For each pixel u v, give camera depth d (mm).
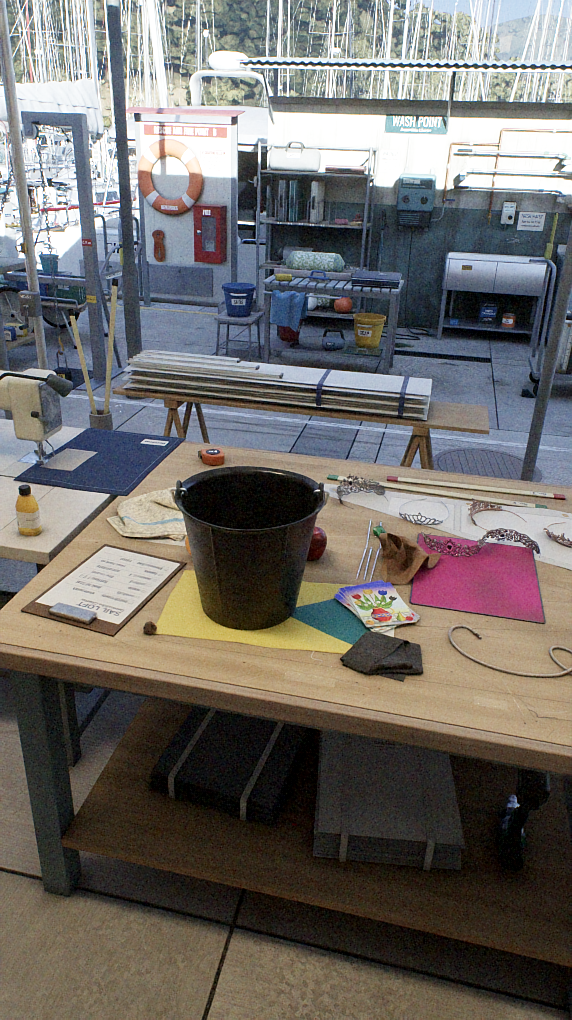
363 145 7362
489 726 1296
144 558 1768
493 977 1700
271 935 1776
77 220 11792
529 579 1748
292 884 1653
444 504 2103
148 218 8101
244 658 1443
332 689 1369
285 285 5876
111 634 1491
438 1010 1631
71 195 13296
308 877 1670
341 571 1754
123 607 1578
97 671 1404
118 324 7602
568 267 3229
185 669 1406
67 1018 1590
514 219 7344
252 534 1380
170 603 1604
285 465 2330
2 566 3236
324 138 7414
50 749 1628
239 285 6335
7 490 2092
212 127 7558
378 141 7317
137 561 1754
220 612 1515
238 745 1930
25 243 3538
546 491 2220
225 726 1991
